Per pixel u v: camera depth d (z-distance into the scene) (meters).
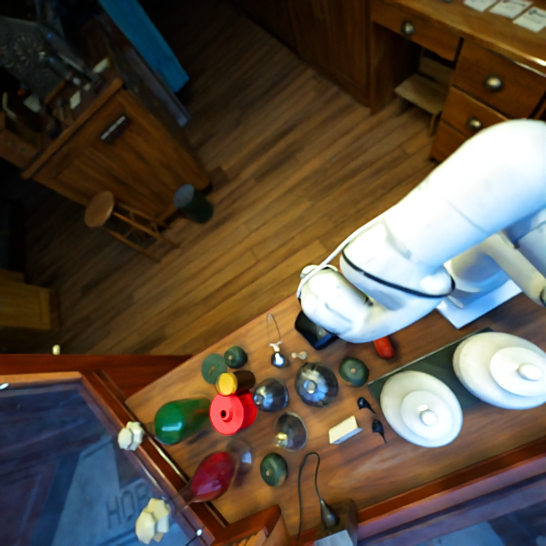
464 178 0.196
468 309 0.592
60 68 1.684
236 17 3.100
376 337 0.332
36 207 3.916
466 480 0.487
